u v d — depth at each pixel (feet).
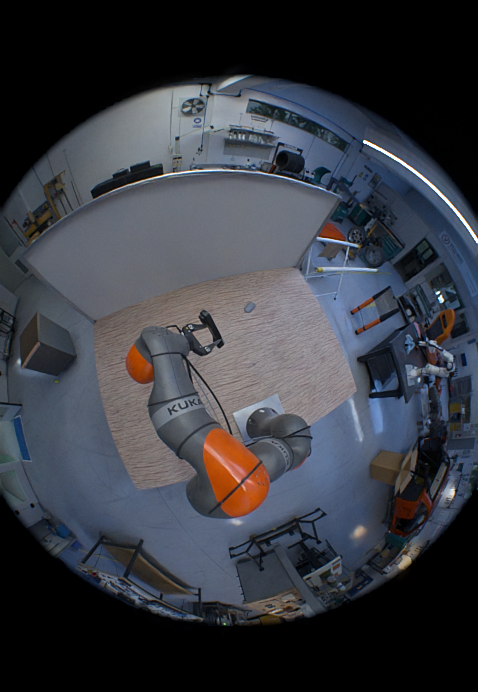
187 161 5.599
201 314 1.993
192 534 3.562
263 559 2.988
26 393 3.398
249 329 3.617
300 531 3.759
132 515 3.360
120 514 3.211
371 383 6.698
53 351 3.270
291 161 5.757
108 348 2.974
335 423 5.813
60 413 3.938
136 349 1.193
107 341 3.009
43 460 2.705
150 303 3.424
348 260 9.468
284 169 6.713
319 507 4.546
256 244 3.117
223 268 3.579
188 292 3.647
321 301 7.463
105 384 2.757
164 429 0.902
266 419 2.519
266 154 6.015
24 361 2.103
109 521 2.844
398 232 9.305
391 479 3.781
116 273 2.286
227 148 5.186
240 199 1.893
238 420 2.995
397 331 7.823
